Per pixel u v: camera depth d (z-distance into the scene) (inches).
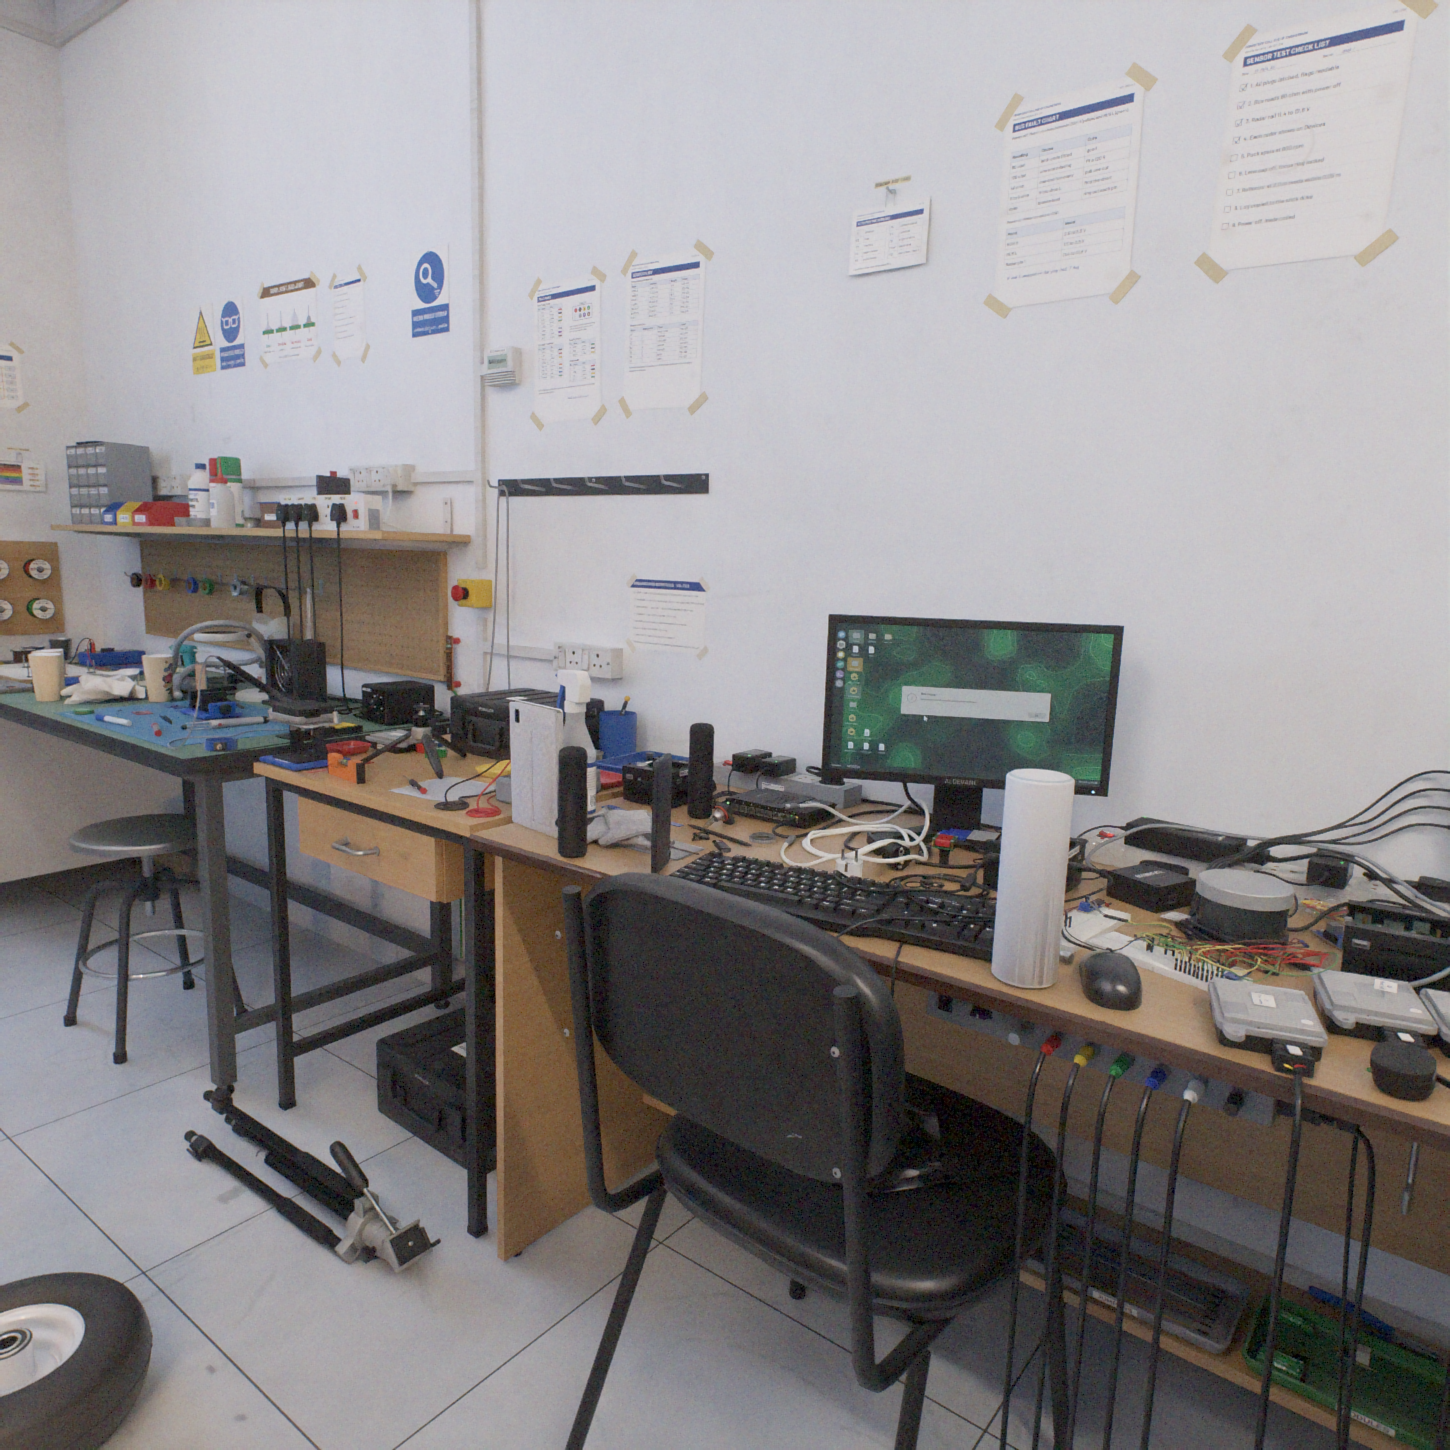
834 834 64.42
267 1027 99.61
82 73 136.63
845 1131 35.90
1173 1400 58.49
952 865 58.30
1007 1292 66.58
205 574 130.55
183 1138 80.91
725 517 79.40
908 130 66.71
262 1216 71.88
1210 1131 58.51
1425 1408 50.16
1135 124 58.32
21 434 142.00
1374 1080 34.99
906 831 62.80
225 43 114.82
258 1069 91.69
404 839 70.54
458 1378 58.44
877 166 68.32
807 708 76.70
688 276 78.92
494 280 92.41
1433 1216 52.23
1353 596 54.41
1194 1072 37.36
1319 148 53.12
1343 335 53.40
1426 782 53.37
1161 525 59.88
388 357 103.24
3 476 140.74
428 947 104.53
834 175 70.35
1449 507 51.48
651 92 79.17
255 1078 90.15
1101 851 60.12
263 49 110.44
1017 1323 63.92
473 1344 60.93
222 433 125.16
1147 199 58.41
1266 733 57.71
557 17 84.21
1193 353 57.83
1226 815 59.49
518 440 92.86
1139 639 61.36
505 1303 64.27
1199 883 48.52
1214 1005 38.97
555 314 88.14
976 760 61.27
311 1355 59.80
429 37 94.03
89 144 137.79
